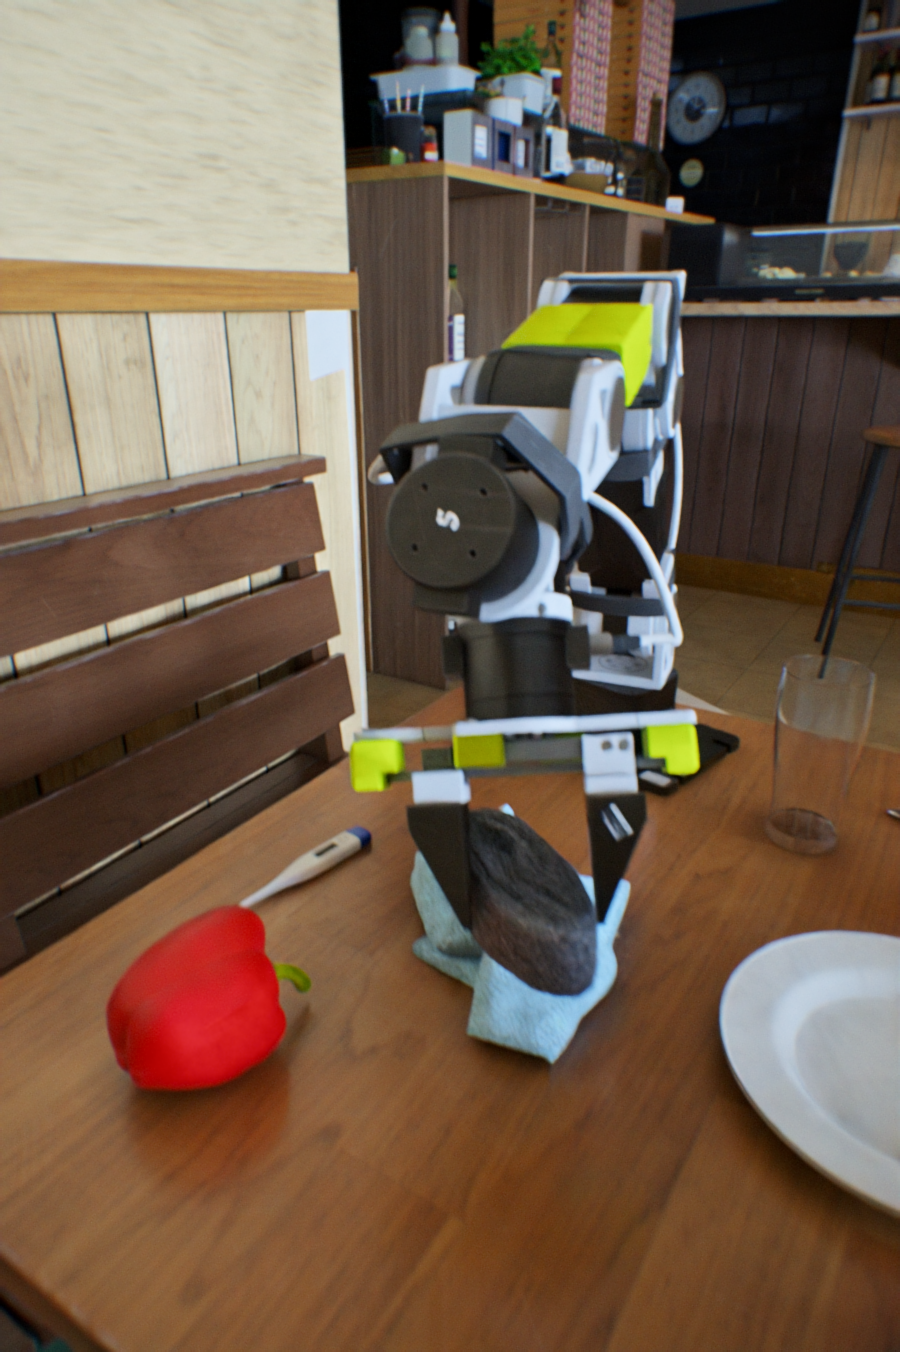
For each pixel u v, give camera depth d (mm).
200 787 1157
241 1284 370
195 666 1138
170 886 618
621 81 3644
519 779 755
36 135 903
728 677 2863
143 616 1136
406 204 2304
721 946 560
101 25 937
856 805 716
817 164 4970
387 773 440
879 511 3289
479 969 528
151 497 1032
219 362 1155
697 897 606
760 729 843
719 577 3700
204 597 1216
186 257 1080
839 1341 351
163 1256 381
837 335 3177
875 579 2997
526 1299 364
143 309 1024
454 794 417
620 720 419
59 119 919
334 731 1415
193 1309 362
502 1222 394
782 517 3478
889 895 609
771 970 514
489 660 420
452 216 2736
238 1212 399
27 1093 459
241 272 1133
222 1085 462
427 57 2920
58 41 903
